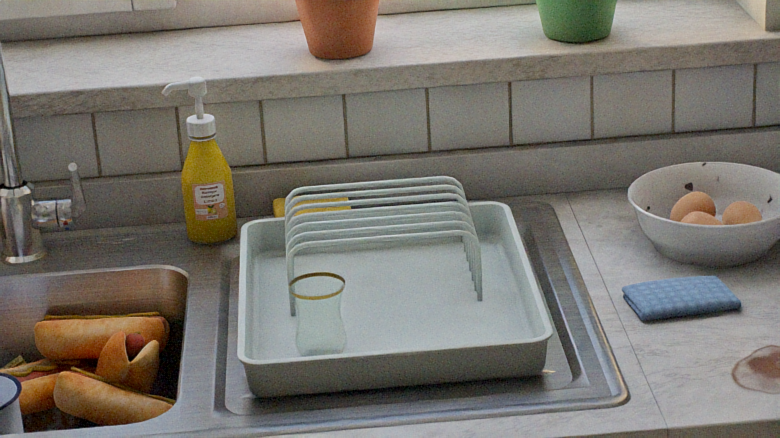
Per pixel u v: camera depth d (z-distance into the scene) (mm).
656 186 1973
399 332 1758
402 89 2012
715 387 1619
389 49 2059
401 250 1949
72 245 2014
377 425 1585
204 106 2026
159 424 1608
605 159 2073
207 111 2029
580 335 1729
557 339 1737
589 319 1757
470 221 1835
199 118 1950
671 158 2078
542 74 2016
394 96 2037
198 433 1585
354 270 1906
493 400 1615
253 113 2034
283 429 1583
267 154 2055
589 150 2067
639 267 1876
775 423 1561
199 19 2187
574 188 2085
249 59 2053
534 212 2029
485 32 2102
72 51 2125
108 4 2149
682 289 1783
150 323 1910
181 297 1944
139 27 2186
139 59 2078
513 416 1590
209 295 1865
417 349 1632
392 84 2008
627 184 2088
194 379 1687
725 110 2074
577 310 1781
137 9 2155
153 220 2063
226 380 1695
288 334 1768
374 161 2055
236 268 1943
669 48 2015
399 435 1569
